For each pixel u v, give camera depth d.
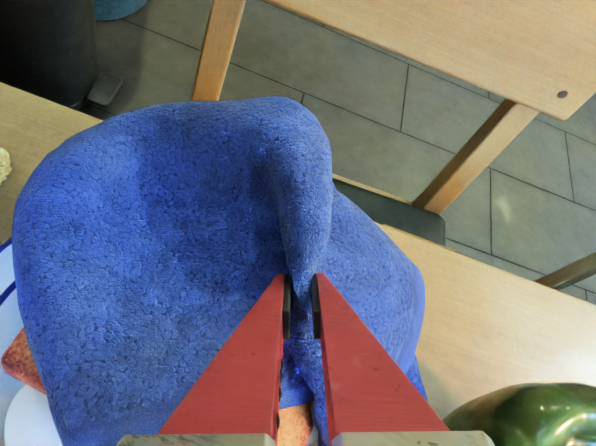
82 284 0.153
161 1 1.326
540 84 0.486
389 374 0.101
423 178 1.326
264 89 1.294
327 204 0.168
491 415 0.196
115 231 0.169
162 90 1.186
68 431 0.134
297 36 1.435
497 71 0.481
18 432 0.162
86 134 0.181
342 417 0.086
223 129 0.176
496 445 0.183
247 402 0.092
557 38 0.447
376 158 1.305
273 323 0.128
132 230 0.173
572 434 0.190
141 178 0.183
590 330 0.325
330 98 1.357
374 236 0.199
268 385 0.097
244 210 0.191
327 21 0.464
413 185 1.302
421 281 0.204
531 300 0.321
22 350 0.166
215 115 0.179
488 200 1.366
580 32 0.440
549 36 0.446
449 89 1.547
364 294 0.179
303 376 0.164
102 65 1.164
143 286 0.160
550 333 0.314
